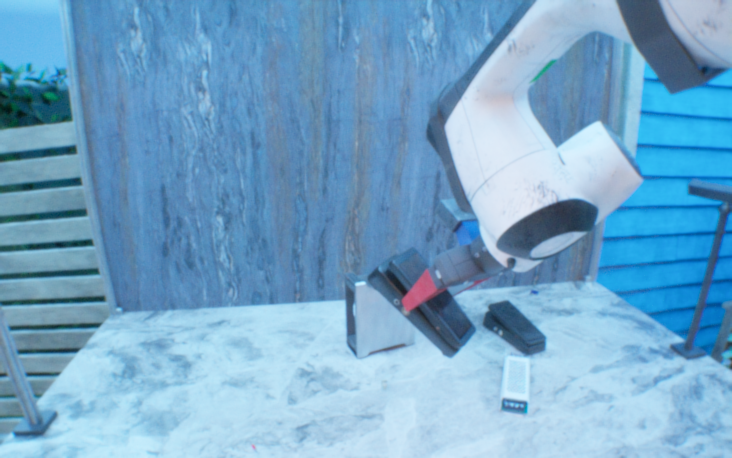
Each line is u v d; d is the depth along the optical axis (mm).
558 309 1098
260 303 1162
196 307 1142
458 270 497
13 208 1132
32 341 1280
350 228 1126
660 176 1390
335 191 1088
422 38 989
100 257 1046
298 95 999
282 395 790
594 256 1235
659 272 1521
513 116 348
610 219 1410
